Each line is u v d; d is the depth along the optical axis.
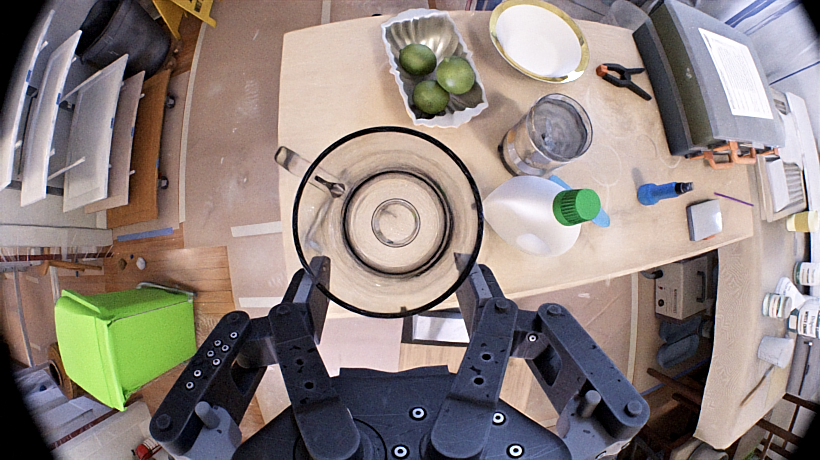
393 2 1.399
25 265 1.147
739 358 0.643
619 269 0.560
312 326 0.113
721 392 0.694
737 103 0.405
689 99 0.464
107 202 0.995
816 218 0.495
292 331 0.092
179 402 0.058
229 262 1.317
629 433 0.056
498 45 0.501
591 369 0.077
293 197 0.549
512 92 0.569
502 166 0.561
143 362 0.847
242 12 1.379
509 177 0.561
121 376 0.696
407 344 0.611
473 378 0.073
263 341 0.095
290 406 0.068
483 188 0.559
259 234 1.328
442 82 0.472
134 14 0.920
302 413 0.058
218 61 1.361
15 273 1.015
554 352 0.106
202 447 0.053
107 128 0.848
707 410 0.740
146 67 1.241
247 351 0.093
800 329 0.519
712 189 0.578
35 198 0.502
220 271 1.316
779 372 0.601
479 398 0.066
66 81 0.803
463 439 0.054
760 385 0.580
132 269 1.293
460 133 0.562
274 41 1.374
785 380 0.603
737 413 0.589
